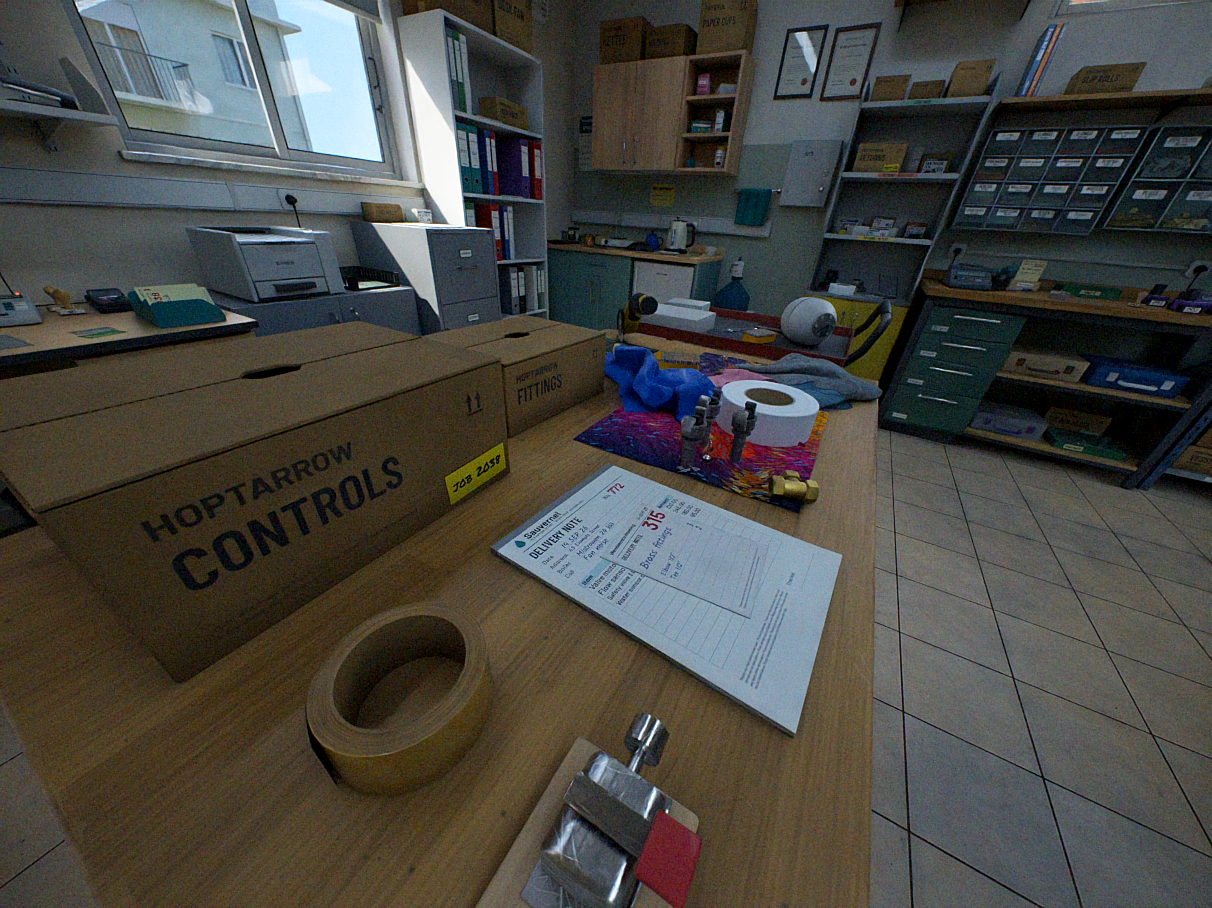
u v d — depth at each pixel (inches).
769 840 9.09
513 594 14.52
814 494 19.57
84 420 11.18
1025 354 88.69
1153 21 75.66
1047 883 33.00
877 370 108.25
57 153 53.99
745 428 21.52
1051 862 34.13
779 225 117.79
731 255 127.30
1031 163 85.72
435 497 17.21
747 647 12.90
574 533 17.05
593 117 119.46
